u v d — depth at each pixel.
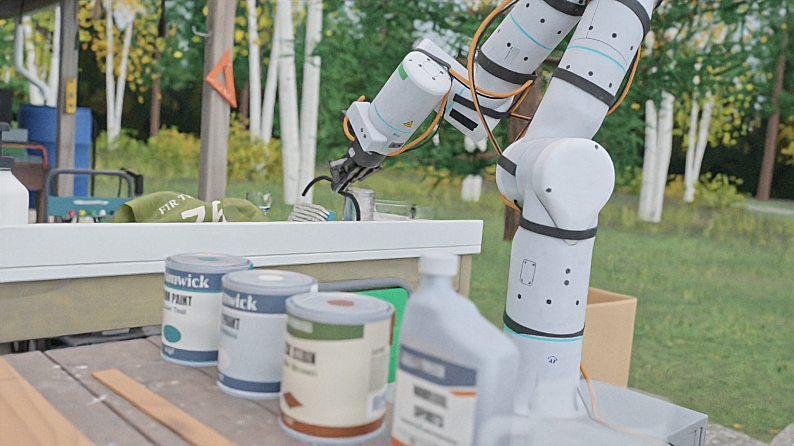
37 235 0.962
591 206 1.012
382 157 1.363
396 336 1.408
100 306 1.051
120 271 1.049
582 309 1.056
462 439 0.561
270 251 1.233
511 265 1.081
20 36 5.900
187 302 0.836
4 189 0.971
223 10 2.983
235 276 0.779
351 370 0.648
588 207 1.011
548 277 1.029
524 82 1.270
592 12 1.106
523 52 1.225
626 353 2.691
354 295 0.729
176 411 0.689
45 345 3.027
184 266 0.833
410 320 0.603
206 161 3.042
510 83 1.267
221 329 0.772
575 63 1.096
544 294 1.032
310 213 1.526
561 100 1.093
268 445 0.639
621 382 2.700
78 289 1.025
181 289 0.837
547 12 1.180
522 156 1.082
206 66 3.031
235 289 0.748
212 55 2.992
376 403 0.672
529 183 1.039
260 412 0.716
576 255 1.029
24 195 0.997
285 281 0.780
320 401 0.648
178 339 0.844
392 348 1.398
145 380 0.783
